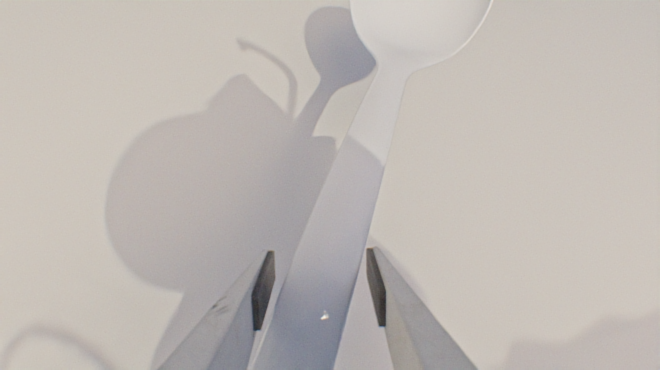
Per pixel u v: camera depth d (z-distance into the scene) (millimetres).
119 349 218
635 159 313
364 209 131
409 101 329
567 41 386
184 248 251
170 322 227
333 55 352
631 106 344
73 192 266
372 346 227
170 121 302
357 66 347
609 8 421
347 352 225
